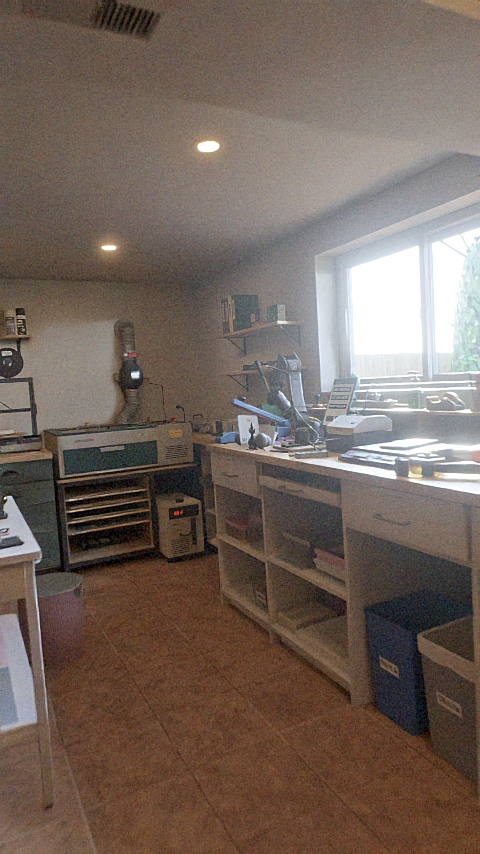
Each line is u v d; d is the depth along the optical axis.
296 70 1.327
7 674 1.903
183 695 2.172
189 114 1.778
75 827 1.546
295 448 2.441
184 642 2.621
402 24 1.177
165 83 1.349
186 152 2.065
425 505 1.593
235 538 2.899
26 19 1.082
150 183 2.356
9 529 1.798
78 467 3.610
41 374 4.206
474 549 1.450
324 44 1.231
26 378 3.812
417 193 2.440
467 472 1.610
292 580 2.594
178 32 1.158
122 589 3.368
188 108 1.739
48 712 2.113
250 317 3.666
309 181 2.449
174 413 4.704
